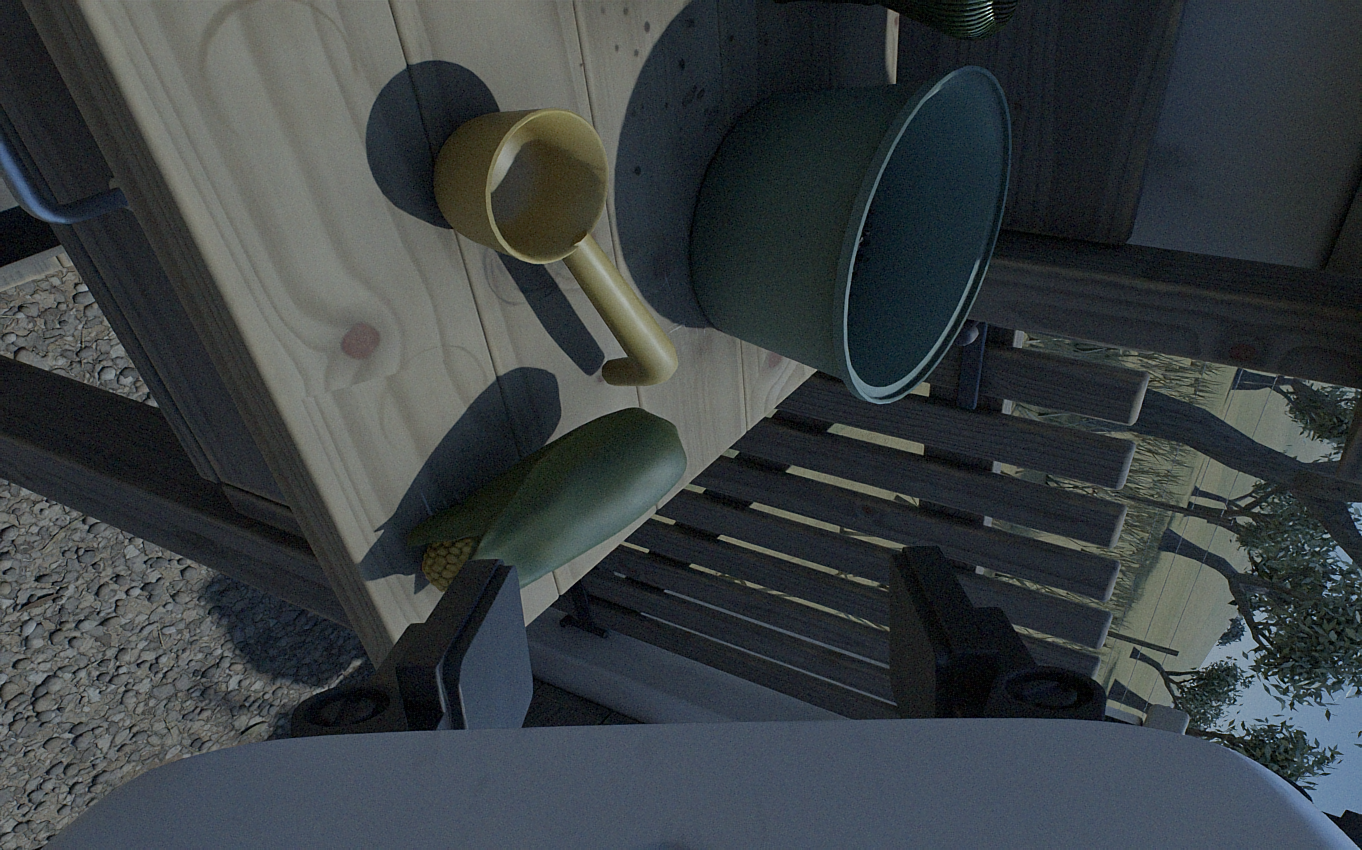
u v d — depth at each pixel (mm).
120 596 1368
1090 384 1060
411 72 378
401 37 369
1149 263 769
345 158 366
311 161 355
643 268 547
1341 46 691
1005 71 743
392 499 448
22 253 796
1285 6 691
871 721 91
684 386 629
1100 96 722
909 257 701
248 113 330
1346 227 745
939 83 513
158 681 1467
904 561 157
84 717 1387
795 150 532
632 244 531
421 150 394
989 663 125
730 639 1751
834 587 1507
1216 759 84
